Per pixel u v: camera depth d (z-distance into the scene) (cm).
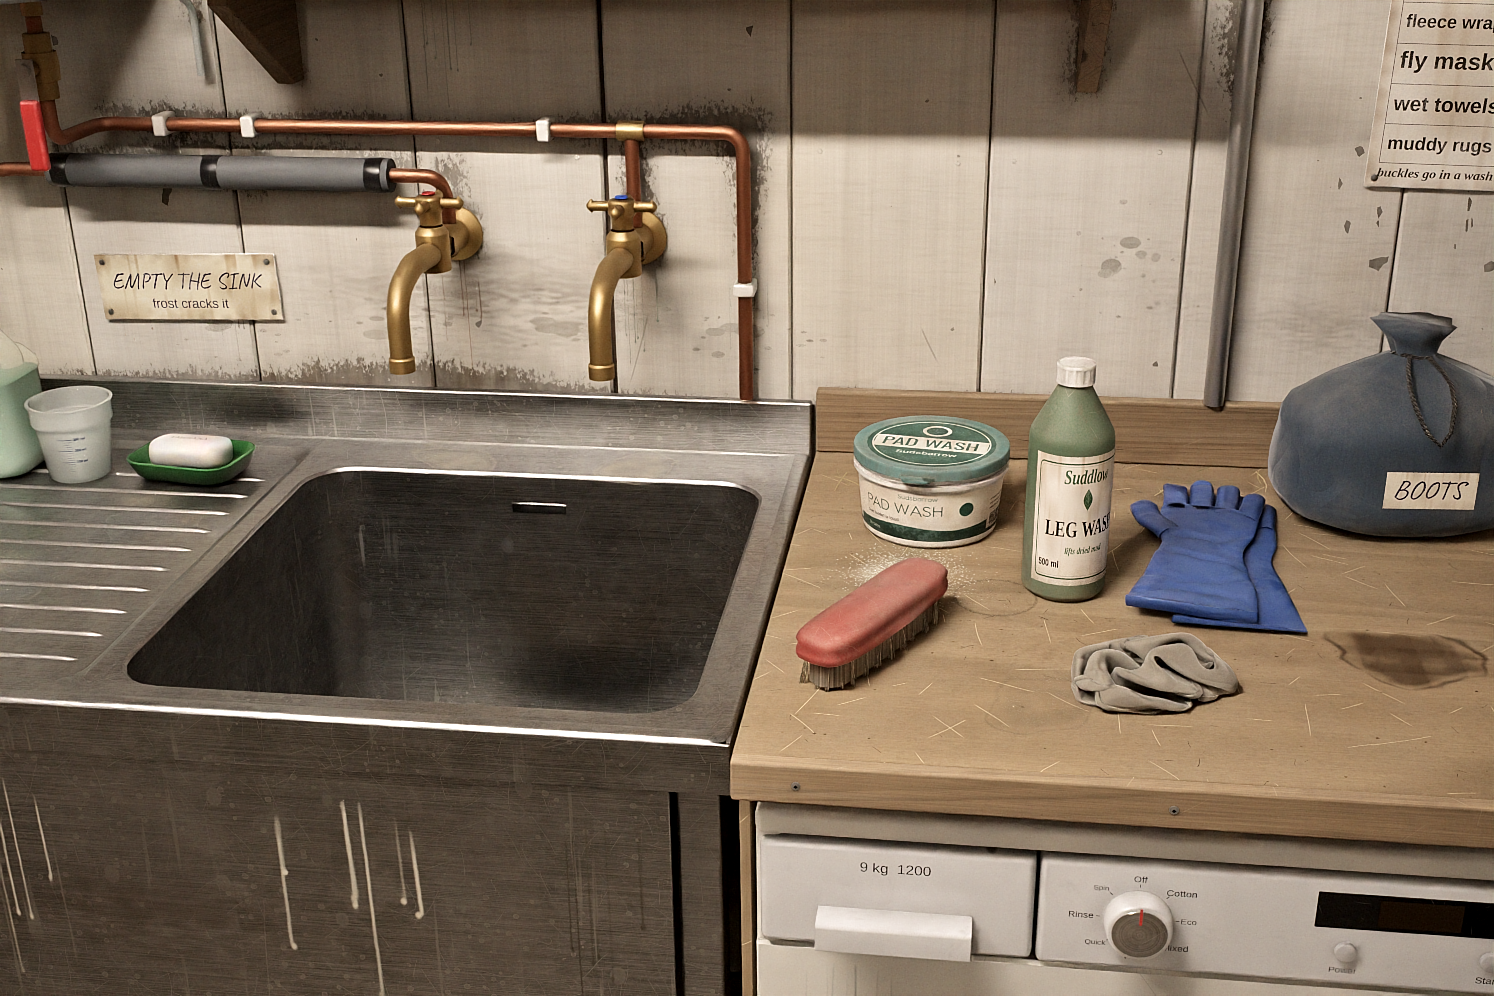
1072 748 129.4
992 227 176.3
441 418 191.1
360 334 190.5
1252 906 129.2
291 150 183.3
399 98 179.5
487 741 134.5
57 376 195.9
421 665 192.9
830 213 178.0
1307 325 176.0
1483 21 161.7
